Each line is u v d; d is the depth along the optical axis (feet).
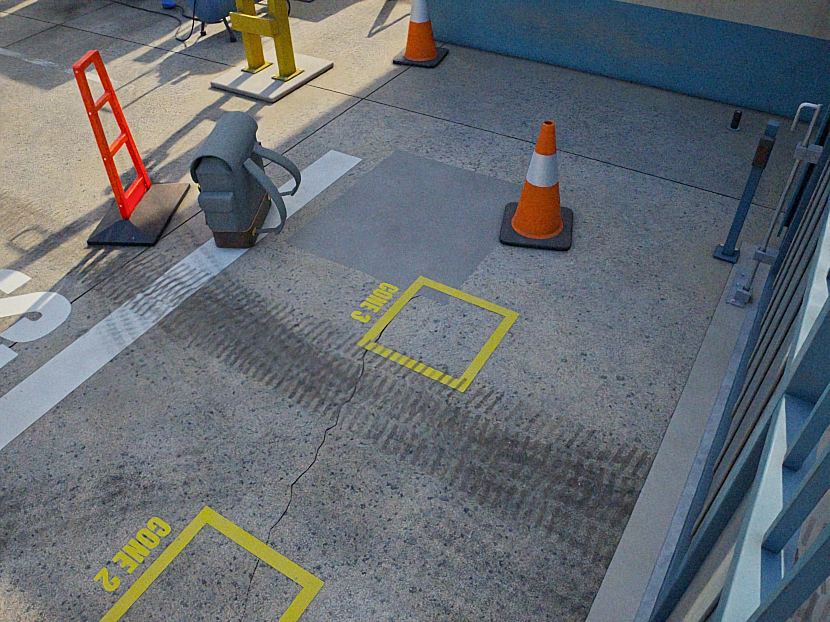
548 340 7.679
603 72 12.914
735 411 5.964
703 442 6.043
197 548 5.899
